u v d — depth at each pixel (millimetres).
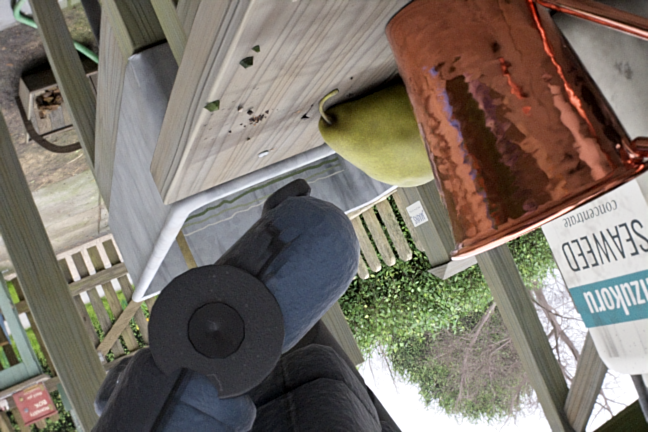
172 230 641
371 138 418
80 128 1174
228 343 95
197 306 96
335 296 106
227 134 387
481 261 1311
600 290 465
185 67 328
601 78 403
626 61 402
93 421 1168
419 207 1612
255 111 367
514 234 278
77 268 5244
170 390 92
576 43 407
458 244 311
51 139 2940
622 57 402
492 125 284
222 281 98
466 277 6415
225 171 478
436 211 1598
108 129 867
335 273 103
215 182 498
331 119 423
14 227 1194
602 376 1145
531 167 278
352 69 370
